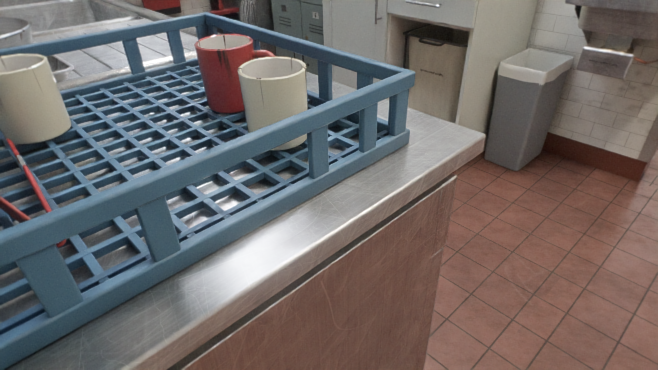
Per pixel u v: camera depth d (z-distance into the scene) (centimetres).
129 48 73.4
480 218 184.0
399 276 58.9
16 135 54.6
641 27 151.5
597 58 160.1
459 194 199.1
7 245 27.2
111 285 33.9
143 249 38.6
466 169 217.2
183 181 34.4
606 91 198.5
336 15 224.7
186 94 69.4
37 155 53.8
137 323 33.4
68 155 56.1
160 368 32.6
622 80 192.2
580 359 127.9
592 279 153.9
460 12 173.0
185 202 46.7
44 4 137.9
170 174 33.3
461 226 179.8
